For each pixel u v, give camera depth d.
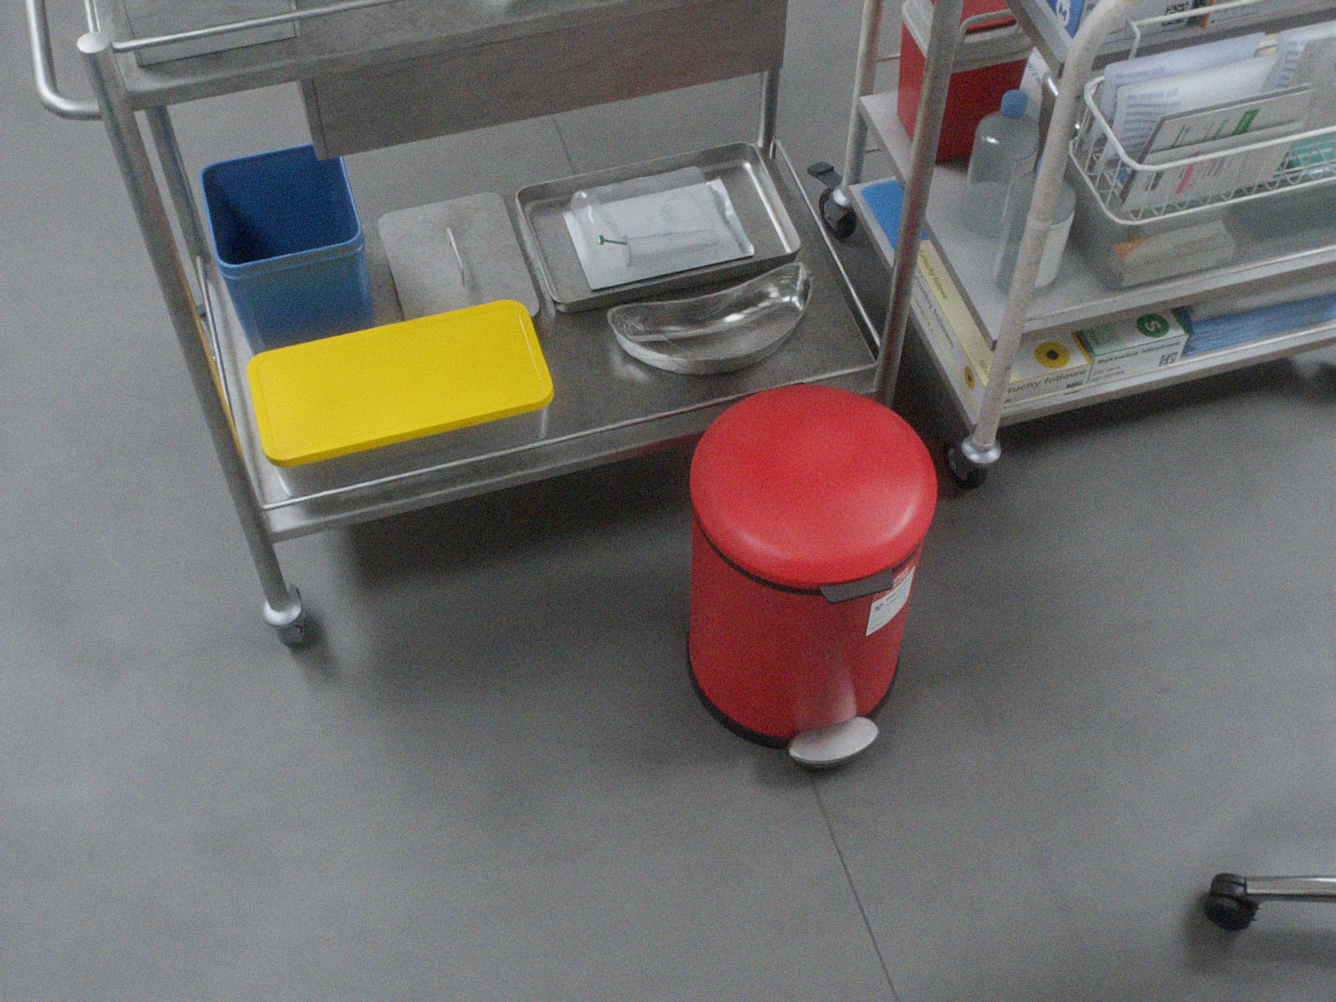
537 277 2.068
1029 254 1.817
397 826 1.907
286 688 2.009
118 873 1.872
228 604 2.076
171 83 1.359
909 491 1.717
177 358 2.304
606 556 2.121
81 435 2.226
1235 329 2.152
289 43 1.388
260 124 2.575
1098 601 2.086
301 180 1.993
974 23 1.992
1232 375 2.298
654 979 1.806
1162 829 1.910
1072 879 1.875
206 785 1.935
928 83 1.603
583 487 2.182
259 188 1.984
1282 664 2.036
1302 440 2.234
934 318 2.151
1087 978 1.810
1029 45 2.010
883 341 1.903
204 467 2.197
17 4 2.736
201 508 2.159
